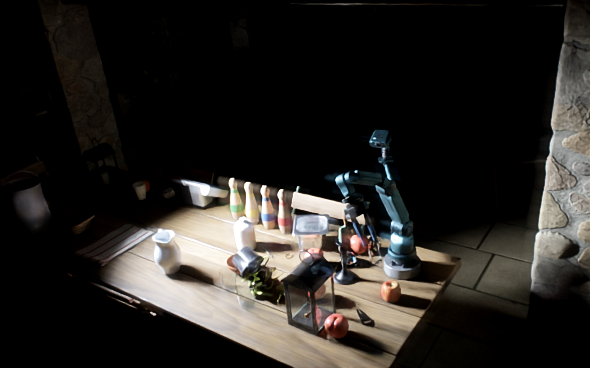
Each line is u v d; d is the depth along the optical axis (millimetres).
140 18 6938
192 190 2815
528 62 7547
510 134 4499
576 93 1748
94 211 2932
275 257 2370
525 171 4298
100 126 3780
